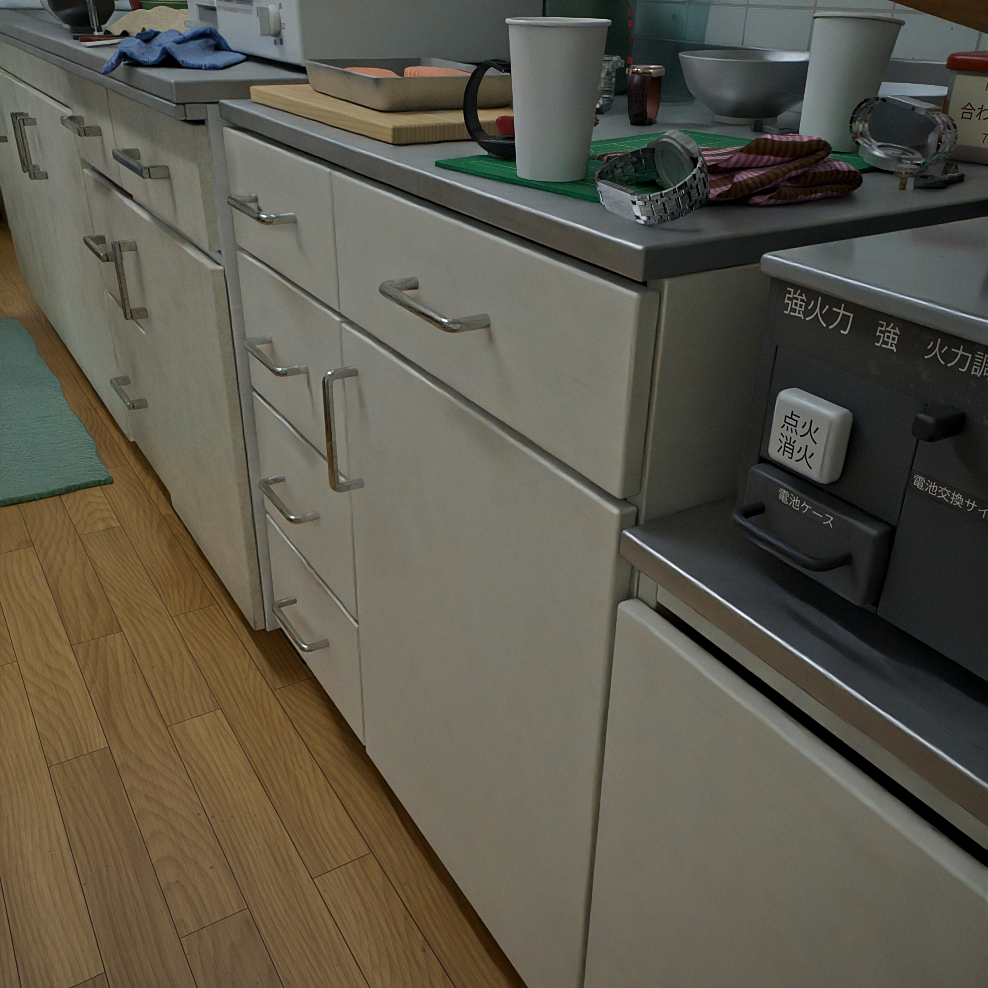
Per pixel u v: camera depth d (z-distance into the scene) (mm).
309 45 1143
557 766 760
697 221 588
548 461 673
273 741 1337
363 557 1033
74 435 2170
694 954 653
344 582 1107
